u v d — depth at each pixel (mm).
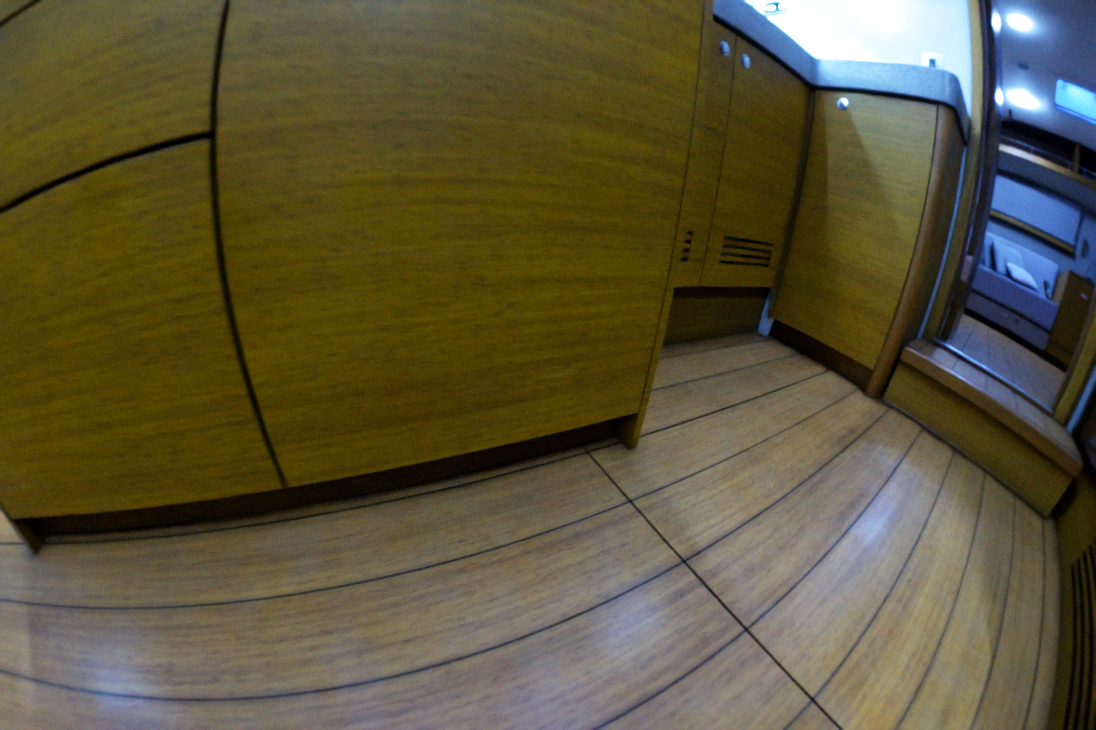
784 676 275
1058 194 1175
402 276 323
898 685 225
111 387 204
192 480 287
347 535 399
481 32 244
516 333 409
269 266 259
